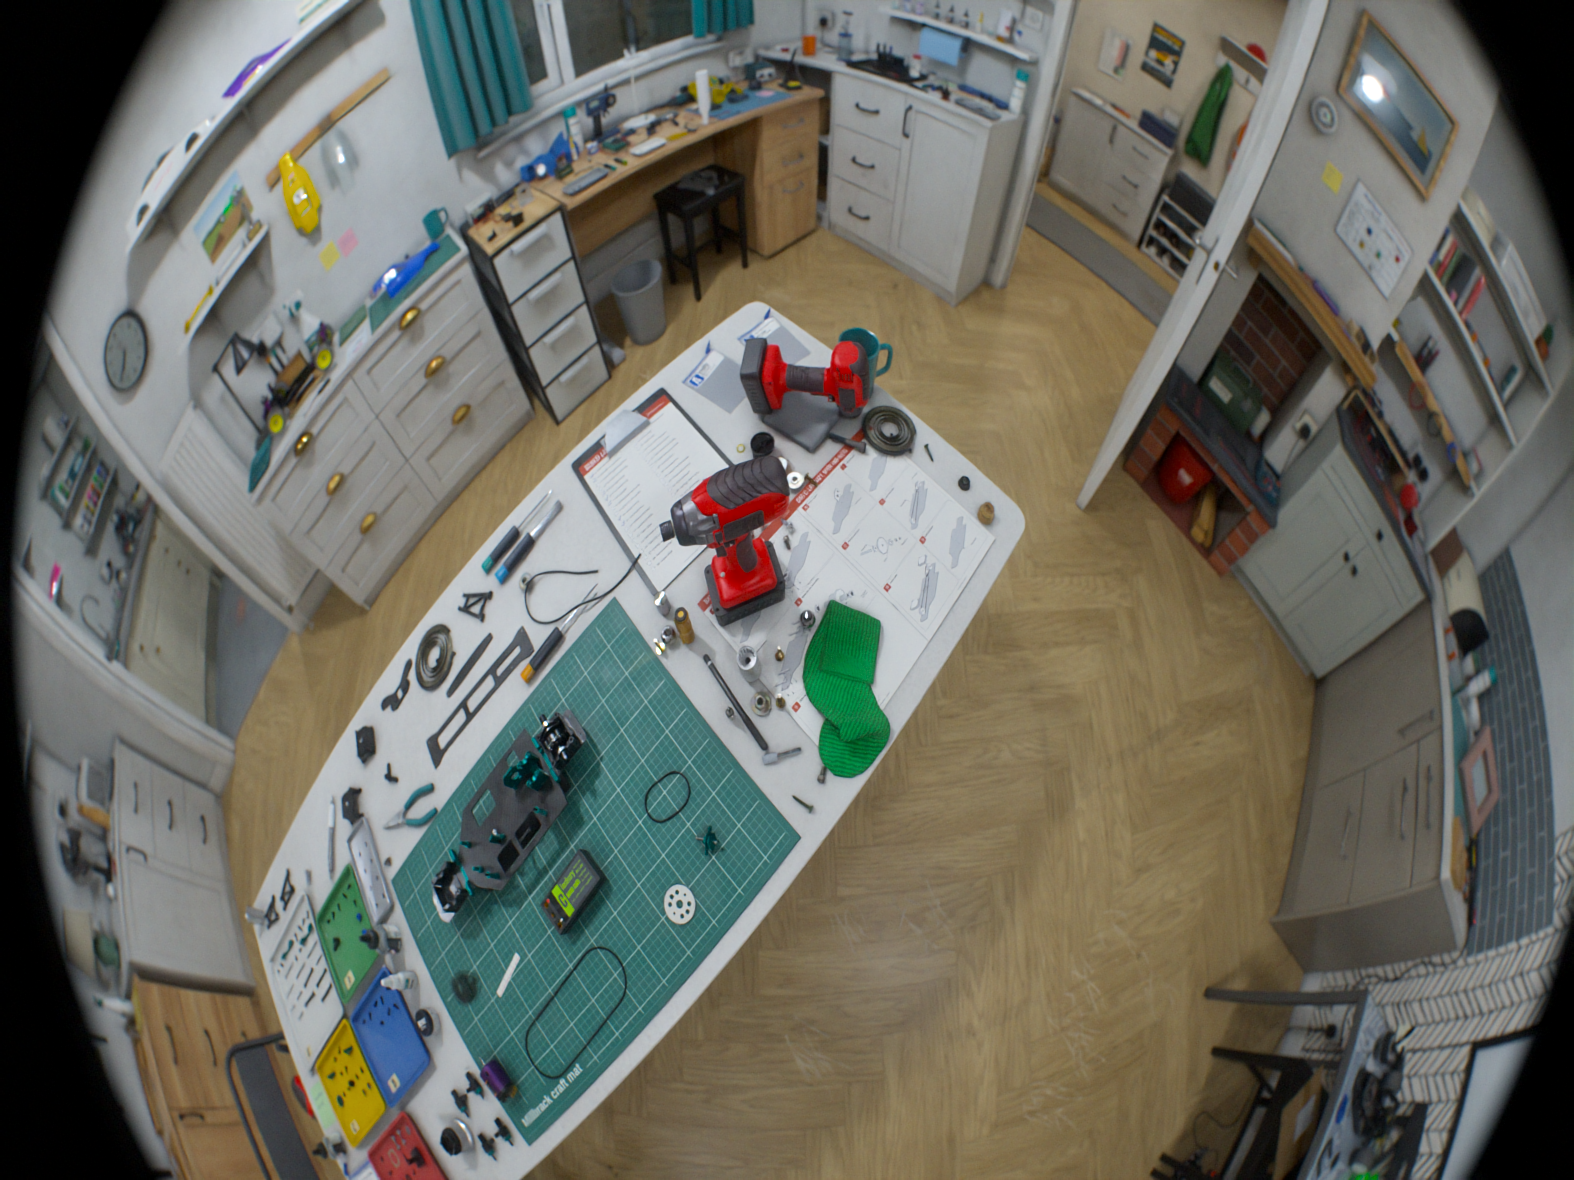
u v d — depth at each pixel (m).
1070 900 1.178
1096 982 1.070
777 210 2.098
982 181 1.641
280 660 1.320
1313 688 1.421
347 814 0.503
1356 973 0.626
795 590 0.713
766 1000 1.084
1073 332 2.198
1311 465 1.087
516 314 1.370
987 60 1.481
